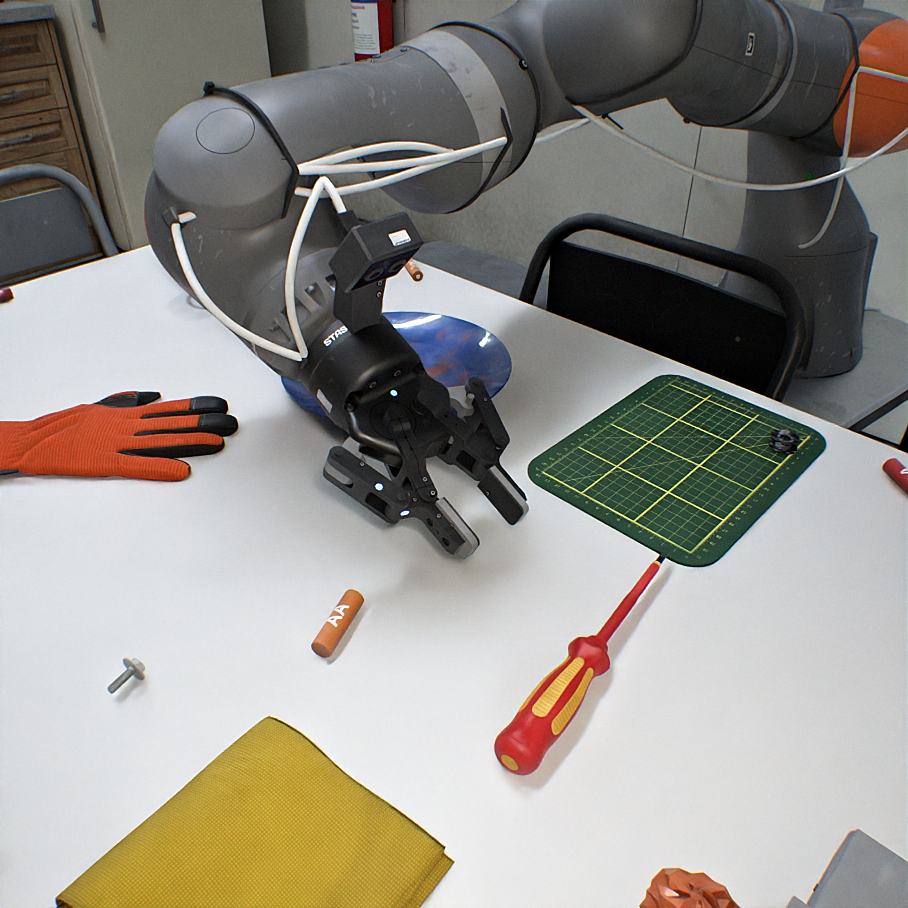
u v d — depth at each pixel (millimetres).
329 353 489
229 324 468
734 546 557
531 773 411
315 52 3049
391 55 567
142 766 414
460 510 592
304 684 459
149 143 2728
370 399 497
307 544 561
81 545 560
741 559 546
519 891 360
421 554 552
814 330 1009
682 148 2128
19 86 2493
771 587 523
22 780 406
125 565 543
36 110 2556
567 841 380
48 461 624
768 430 676
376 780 408
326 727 435
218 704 447
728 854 373
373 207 3217
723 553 548
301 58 3126
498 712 443
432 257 2660
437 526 470
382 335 496
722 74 678
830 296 992
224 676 464
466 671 467
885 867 336
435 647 483
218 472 633
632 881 363
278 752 398
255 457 650
